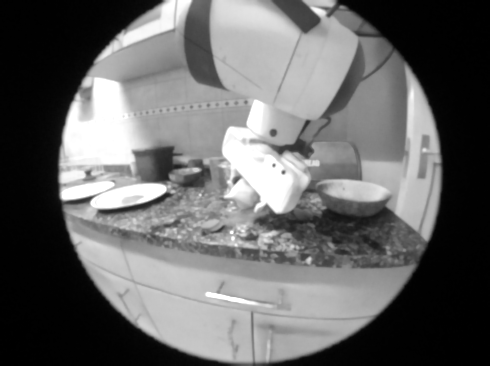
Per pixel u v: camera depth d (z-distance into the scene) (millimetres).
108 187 629
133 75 858
